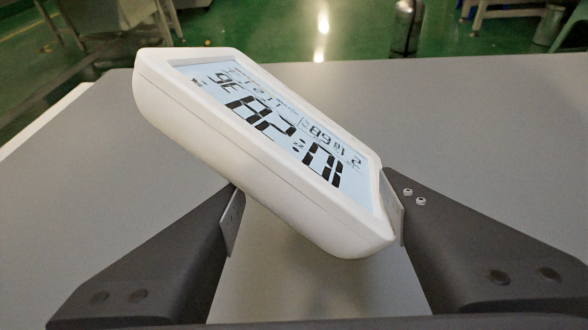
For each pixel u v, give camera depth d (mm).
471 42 2306
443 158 338
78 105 507
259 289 247
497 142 349
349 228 123
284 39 2694
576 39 2186
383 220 130
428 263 87
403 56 2009
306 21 2989
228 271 261
